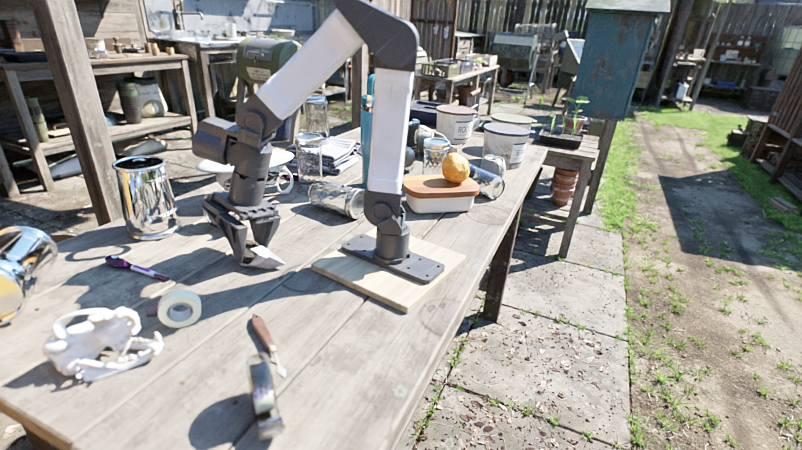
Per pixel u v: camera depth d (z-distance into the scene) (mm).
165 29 4148
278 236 889
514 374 1637
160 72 4216
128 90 3268
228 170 941
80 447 448
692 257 2603
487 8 10457
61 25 1316
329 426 489
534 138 2473
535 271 2333
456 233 952
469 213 1055
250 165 705
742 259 2629
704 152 4991
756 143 4617
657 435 1434
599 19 2591
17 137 2918
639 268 2440
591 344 1821
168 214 845
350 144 1293
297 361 576
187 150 3849
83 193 2880
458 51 9150
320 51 621
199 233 879
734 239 2882
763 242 2852
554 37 8245
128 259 775
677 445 1398
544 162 2316
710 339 1910
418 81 4350
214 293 700
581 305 2074
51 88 3328
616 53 2626
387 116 659
